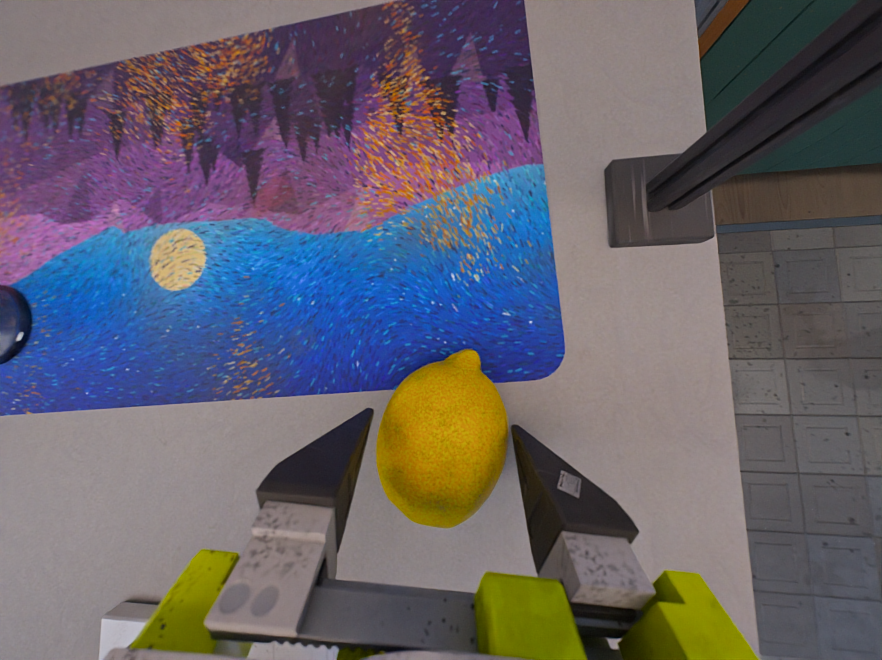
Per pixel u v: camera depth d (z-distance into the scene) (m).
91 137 0.248
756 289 1.007
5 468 0.237
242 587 0.073
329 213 0.216
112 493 0.224
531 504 0.115
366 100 0.220
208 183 0.231
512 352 0.193
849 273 0.977
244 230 0.224
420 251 0.206
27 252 0.247
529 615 0.068
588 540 0.090
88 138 0.248
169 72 0.243
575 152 0.201
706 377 0.181
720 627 0.074
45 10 0.269
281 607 0.070
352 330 0.207
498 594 0.071
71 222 0.244
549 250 0.195
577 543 0.089
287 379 0.210
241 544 0.208
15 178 0.254
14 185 0.254
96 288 0.236
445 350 0.198
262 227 0.222
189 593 0.079
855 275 0.974
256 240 0.222
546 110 0.205
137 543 0.218
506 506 0.189
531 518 0.116
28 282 0.244
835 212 0.995
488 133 0.206
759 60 0.506
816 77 0.095
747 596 0.169
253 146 0.228
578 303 0.193
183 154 0.236
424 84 0.215
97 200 0.242
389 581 0.194
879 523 0.916
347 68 0.224
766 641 0.929
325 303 0.211
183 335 0.223
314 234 0.216
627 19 0.203
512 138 0.204
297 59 0.229
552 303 0.192
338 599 0.076
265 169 0.226
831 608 0.916
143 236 0.234
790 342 0.982
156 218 0.234
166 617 0.074
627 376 0.186
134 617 0.201
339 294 0.210
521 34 0.209
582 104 0.203
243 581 0.074
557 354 0.189
